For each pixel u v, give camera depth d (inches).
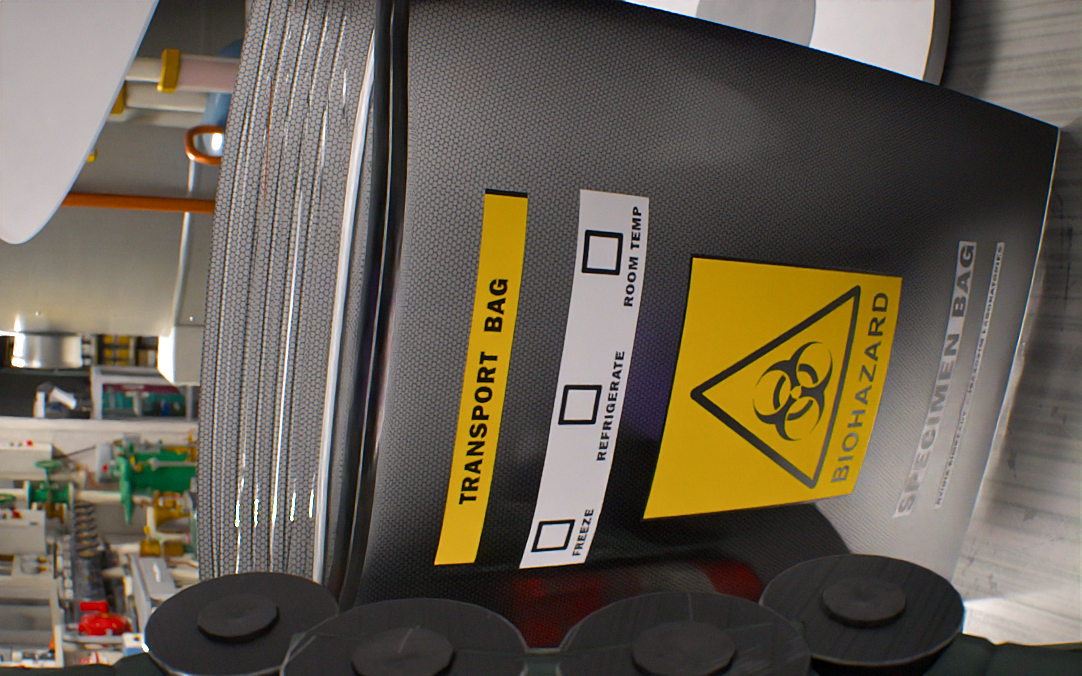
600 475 7.93
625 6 7.55
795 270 8.35
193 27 39.46
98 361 364.33
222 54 31.33
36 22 7.48
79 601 154.68
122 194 36.60
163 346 46.93
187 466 225.87
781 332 8.41
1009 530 10.83
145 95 30.73
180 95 31.28
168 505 210.62
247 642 2.80
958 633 2.65
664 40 7.77
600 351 7.59
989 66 11.20
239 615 2.94
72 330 42.48
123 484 217.11
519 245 7.09
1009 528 10.83
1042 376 10.53
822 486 9.30
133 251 38.83
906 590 2.89
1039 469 10.50
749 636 2.70
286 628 2.88
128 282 39.74
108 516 252.10
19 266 37.08
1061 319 10.30
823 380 8.82
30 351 41.79
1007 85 10.96
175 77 26.89
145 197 36.98
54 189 8.80
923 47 11.41
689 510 8.53
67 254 37.65
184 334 43.50
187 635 2.83
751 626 2.74
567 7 7.34
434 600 2.97
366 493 7.00
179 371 43.49
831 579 3.00
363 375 6.74
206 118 31.73
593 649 2.69
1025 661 2.49
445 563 7.63
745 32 8.09
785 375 8.56
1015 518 10.76
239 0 42.37
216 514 7.79
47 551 177.10
